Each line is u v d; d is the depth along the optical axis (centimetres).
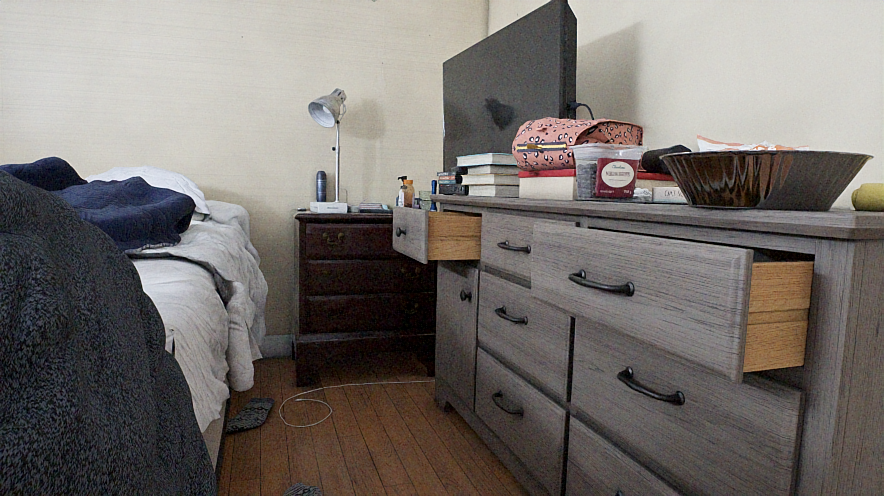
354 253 228.2
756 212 70.5
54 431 30.9
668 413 88.3
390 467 163.5
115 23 231.9
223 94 248.5
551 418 124.7
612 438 105.9
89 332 41.3
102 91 233.1
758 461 71.8
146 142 240.6
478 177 163.9
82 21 227.9
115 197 127.1
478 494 149.9
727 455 76.7
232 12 245.9
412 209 174.9
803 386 67.6
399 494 148.8
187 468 50.4
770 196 69.6
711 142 92.8
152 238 125.6
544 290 105.3
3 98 221.9
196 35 242.3
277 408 205.0
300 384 227.6
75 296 42.6
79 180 139.6
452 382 190.2
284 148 259.3
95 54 230.8
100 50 231.2
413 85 275.4
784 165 66.8
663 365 89.5
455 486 153.7
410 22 271.6
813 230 63.5
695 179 75.5
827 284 64.7
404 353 279.7
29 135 226.2
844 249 62.6
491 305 157.4
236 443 175.6
